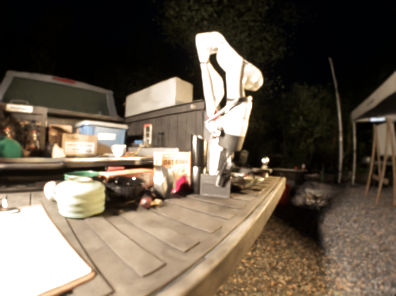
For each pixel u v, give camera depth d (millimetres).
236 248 249
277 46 7331
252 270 1039
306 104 5726
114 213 351
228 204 442
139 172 599
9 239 139
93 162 704
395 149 1443
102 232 250
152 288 141
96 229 256
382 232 969
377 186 2682
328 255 996
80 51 11516
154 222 317
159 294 135
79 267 142
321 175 4073
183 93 1605
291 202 2634
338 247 1061
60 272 123
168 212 379
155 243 242
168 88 1576
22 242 147
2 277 75
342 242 1105
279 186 666
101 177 515
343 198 2419
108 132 1360
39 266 119
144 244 236
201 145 555
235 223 323
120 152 1018
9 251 117
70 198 279
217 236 270
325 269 840
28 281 90
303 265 971
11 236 148
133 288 137
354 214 1627
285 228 1688
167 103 1575
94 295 112
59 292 98
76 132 1631
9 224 175
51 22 7097
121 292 128
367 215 1480
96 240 225
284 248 1279
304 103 6117
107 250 203
